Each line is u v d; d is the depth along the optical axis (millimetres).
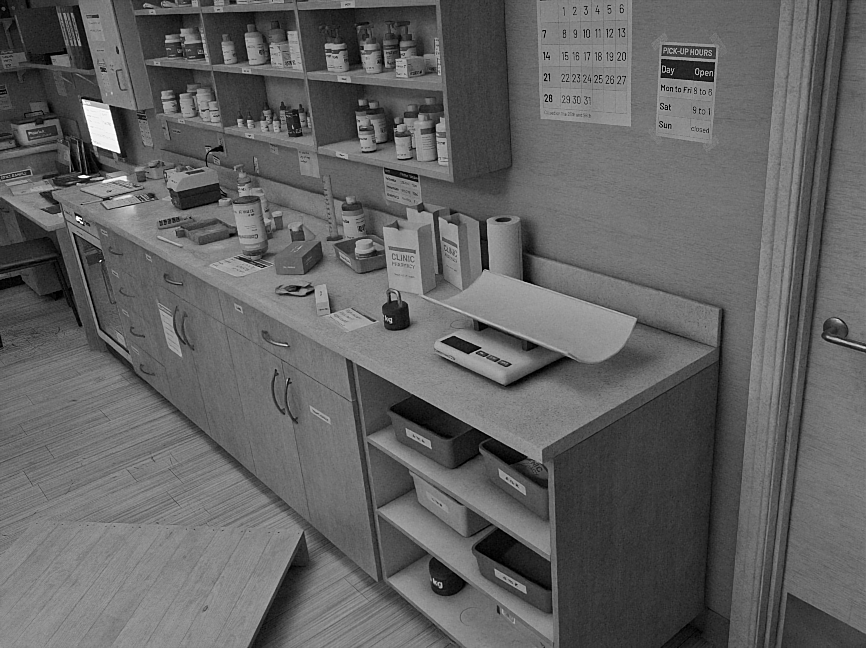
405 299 2368
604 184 2059
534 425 1672
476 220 2506
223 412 3111
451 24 2036
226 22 3101
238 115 3165
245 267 2753
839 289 1740
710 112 1759
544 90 2109
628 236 2052
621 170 2002
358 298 2406
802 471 1961
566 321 1946
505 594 1991
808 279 1747
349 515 2474
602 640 1944
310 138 2833
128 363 4195
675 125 1839
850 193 1656
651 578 2018
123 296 3708
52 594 2498
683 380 1862
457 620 2277
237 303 2635
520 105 2201
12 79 5761
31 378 4230
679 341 1970
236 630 2295
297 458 2660
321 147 2668
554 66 2060
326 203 2908
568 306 1973
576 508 1722
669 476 1940
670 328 2010
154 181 4119
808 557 2028
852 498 1878
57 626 2369
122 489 3212
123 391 4003
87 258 4091
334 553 2750
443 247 2441
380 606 2503
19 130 5371
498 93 2197
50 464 3430
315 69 2606
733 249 1825
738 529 2055
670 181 1899
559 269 2252
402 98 2587
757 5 1605
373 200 2928
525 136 2223
